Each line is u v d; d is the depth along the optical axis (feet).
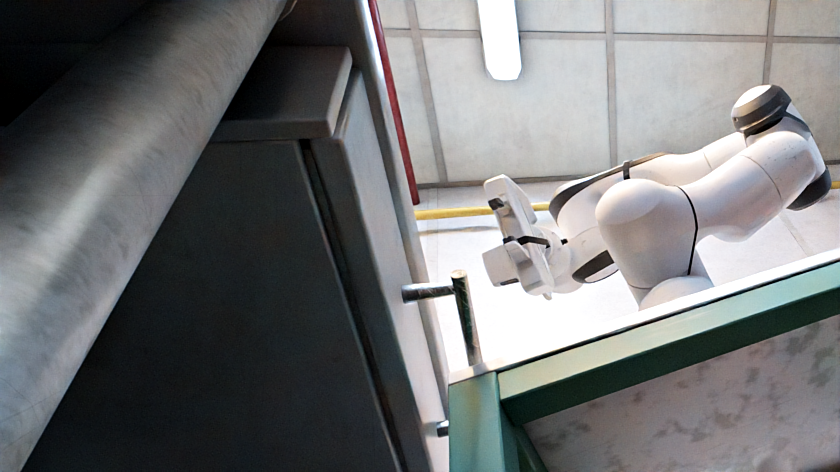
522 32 7.795
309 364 1.531
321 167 1.328
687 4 8.332
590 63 8.290
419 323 1.967
